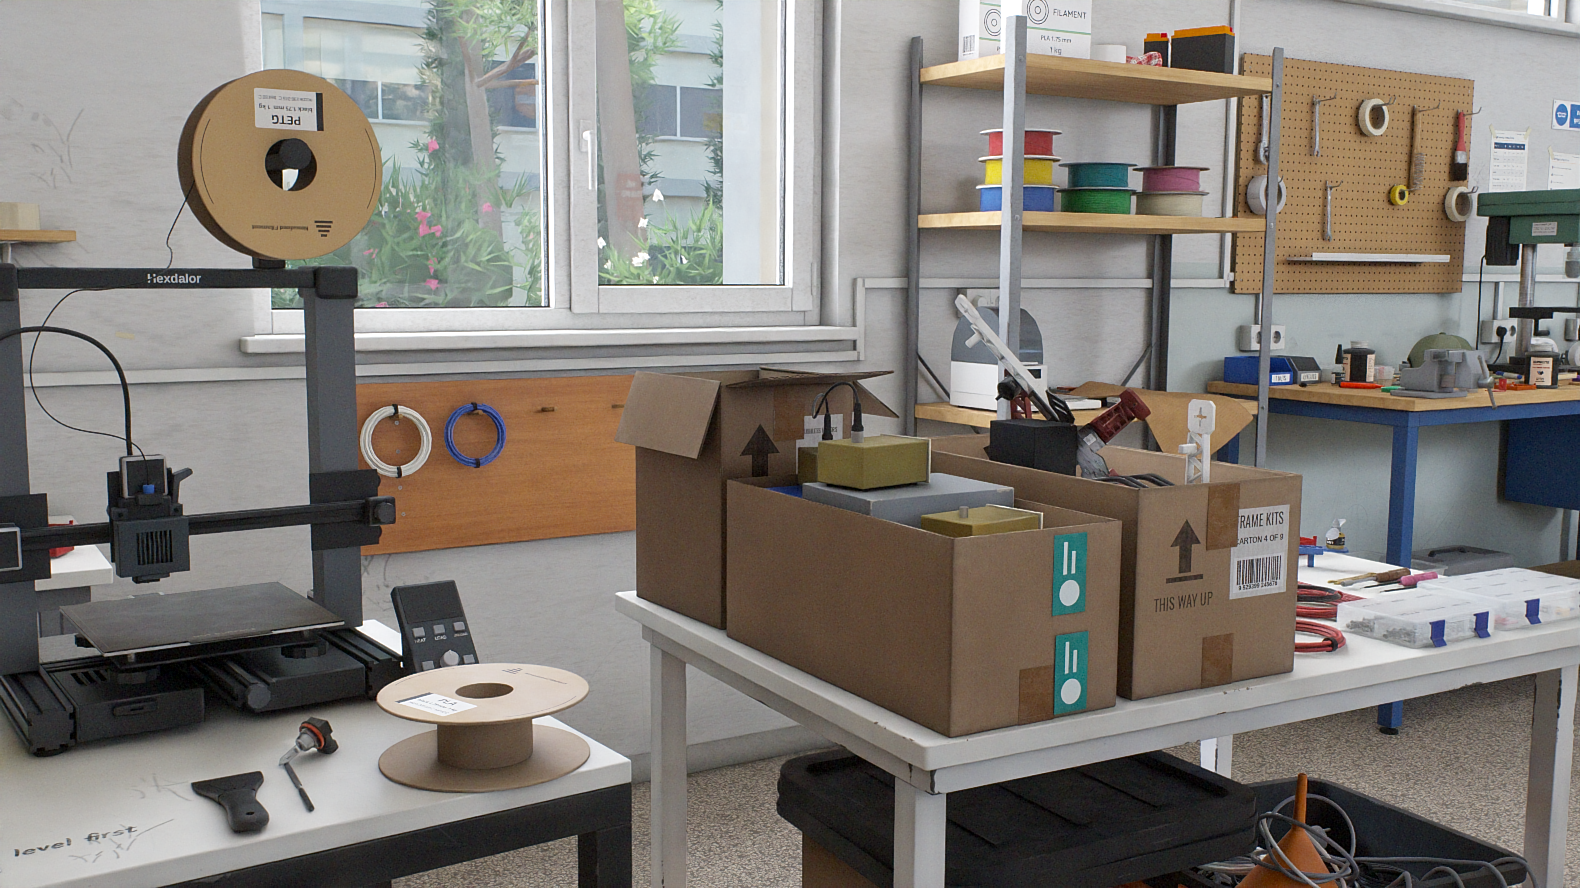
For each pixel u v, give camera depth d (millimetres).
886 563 1572
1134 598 1612
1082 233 4087
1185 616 1651
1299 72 4443
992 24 3633
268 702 1534
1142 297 4232
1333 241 4604
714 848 3134
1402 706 3942
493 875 2987
